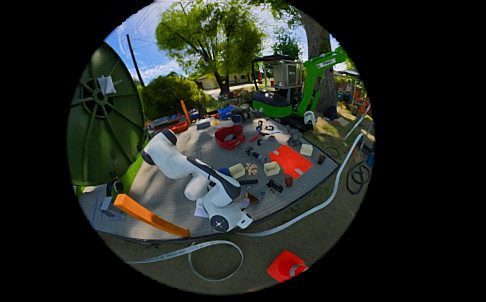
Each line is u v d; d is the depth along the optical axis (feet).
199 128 6.991
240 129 4.869
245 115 5.901
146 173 4.128
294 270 1.211
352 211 2.182
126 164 3.927
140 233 1.859
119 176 3.096
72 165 1.184
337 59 3.340
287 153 3.453
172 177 1.183
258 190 2.642
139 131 5.729
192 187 1.724
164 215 2.406
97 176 2.125
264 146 4.134
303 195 2.061
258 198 2.288
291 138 3.714
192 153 4.766
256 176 3.050
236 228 1.899
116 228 1.823
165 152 1.201
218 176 1.194
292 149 3.588
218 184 1.181
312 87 6.046
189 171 1.189
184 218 2.308
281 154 3.496
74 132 1.411
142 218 0.998
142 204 2.746
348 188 3.221
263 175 3.014
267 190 2.566
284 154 3.454
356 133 6.271
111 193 2.537
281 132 4.688
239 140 4.147
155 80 16.373
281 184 2.586
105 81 2.750
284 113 7.880
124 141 4.168
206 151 4.680
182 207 2.603
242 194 2.659
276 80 8.427
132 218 2.257
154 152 1.177
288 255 2.283
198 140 5.670
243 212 1.241
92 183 1.726
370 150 3.876
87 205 2.352
